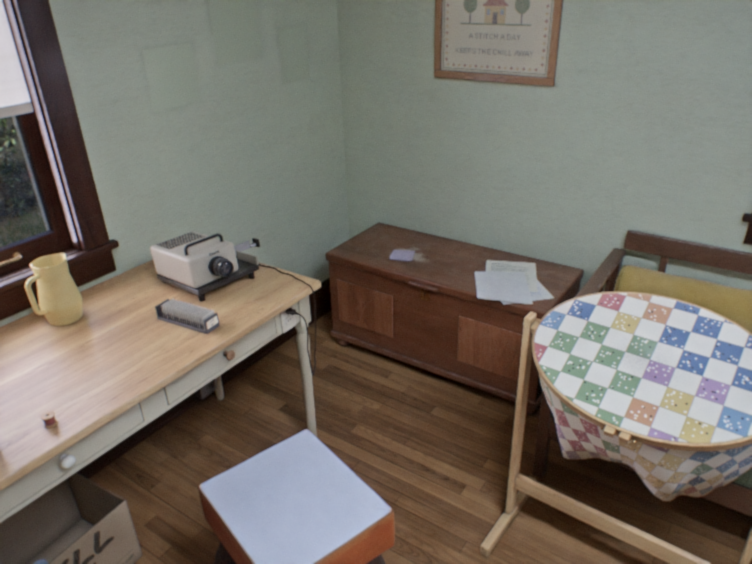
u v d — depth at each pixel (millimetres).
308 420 2408
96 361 1734
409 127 2950
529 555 1991
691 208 2371
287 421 2614
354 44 2938
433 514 2150
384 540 1584
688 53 2170
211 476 2340
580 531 2070
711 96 2183
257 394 2785
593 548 2009
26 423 1501
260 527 1522
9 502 1409
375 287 2803
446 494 2230
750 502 1845
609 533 1864
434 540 2053
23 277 1939
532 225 2787
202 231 2554
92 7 1947
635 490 2223
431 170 2976
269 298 2039
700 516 2112
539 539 2046
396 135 3010
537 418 2588
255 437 2529
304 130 2932
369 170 3193
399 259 2787
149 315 1959
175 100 2289
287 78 2752
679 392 1482
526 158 2674
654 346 1587
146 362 1723
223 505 1593
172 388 1744
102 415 1521
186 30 2255
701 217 2364
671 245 2413
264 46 2591
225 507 1587
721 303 2226
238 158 2622
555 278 2587
